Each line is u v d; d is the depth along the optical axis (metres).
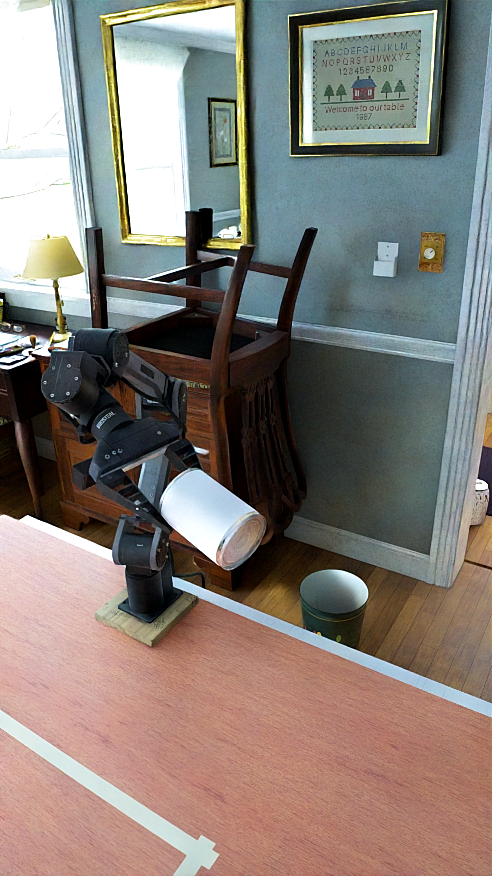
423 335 2.006
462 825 0.785
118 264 2.579
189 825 0.798
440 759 0.874
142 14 2.066
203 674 1.033
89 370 0.825
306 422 2.381
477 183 1.730
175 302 2.496
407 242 1.918
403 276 1.966
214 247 2.266
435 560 2.288
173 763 0.882
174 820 0.805
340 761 0.878
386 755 0.884
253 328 2.229
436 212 1.838
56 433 2.554
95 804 0.827
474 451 2.109
